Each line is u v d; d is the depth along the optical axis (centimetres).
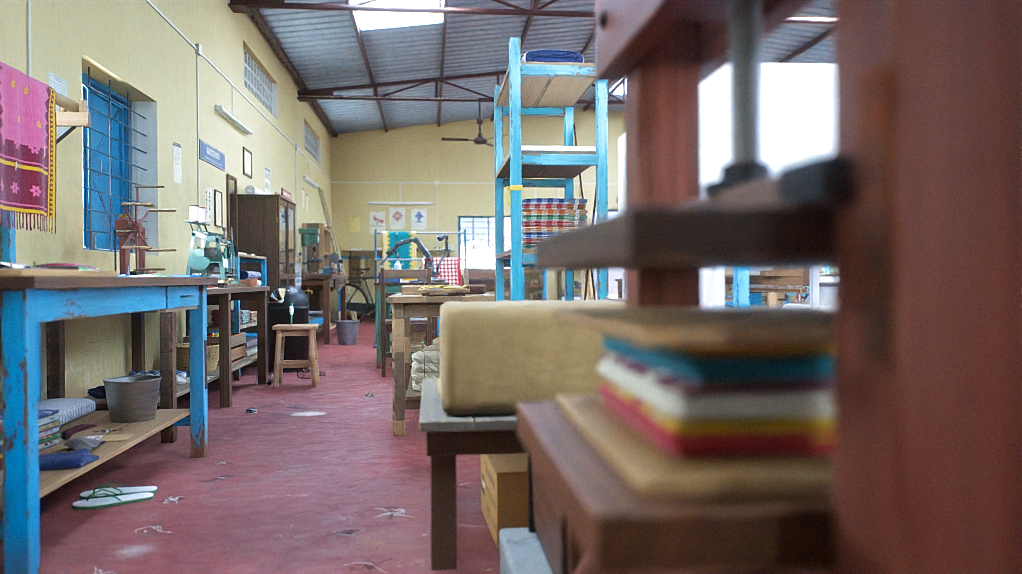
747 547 63.4
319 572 214.7
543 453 90.9
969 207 55.1
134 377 342.4
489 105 1439.1
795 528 63.8
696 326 69.6
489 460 249.4
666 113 122.5
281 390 570.5
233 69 767.0
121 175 542.6
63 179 409.4
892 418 55.2
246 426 430.4
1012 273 55.4
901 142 54.5
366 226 1532.6
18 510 199.7
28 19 373.1
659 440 78.5
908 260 54.6
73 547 236.2
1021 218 55.5
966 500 55.1
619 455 76.3
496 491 233.5
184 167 611.6
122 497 284.9
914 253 54.7
